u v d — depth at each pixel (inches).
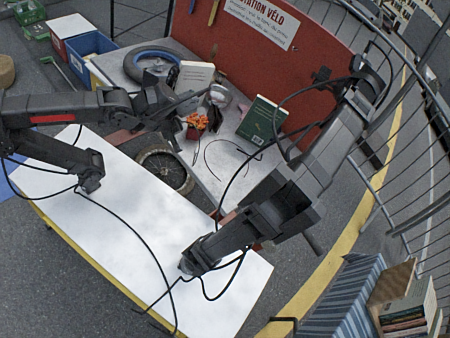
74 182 29.60
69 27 68.69
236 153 28.75
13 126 17.05
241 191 26.25
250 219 12.60
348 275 20.36
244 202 12.44
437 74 20.51
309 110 25.15
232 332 21.55
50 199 28.50
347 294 17.57
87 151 24.63
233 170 27.56
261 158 28.29
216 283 24.11
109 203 28.38
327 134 9.86
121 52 38.40
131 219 27.51
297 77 24.42
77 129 33.52
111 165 30.80
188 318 22.46
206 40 34.84
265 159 28.48
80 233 26.65
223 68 35.14
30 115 16.43
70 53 65.68
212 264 19.66
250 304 22.86
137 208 28.14
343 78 11.75
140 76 32.72
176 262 25.25
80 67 64.62
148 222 27.36
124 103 17.25
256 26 25.51
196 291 23.76
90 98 17.31
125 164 30.90
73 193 28.91
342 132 9.68
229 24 29.13
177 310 22.87
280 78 26.88
